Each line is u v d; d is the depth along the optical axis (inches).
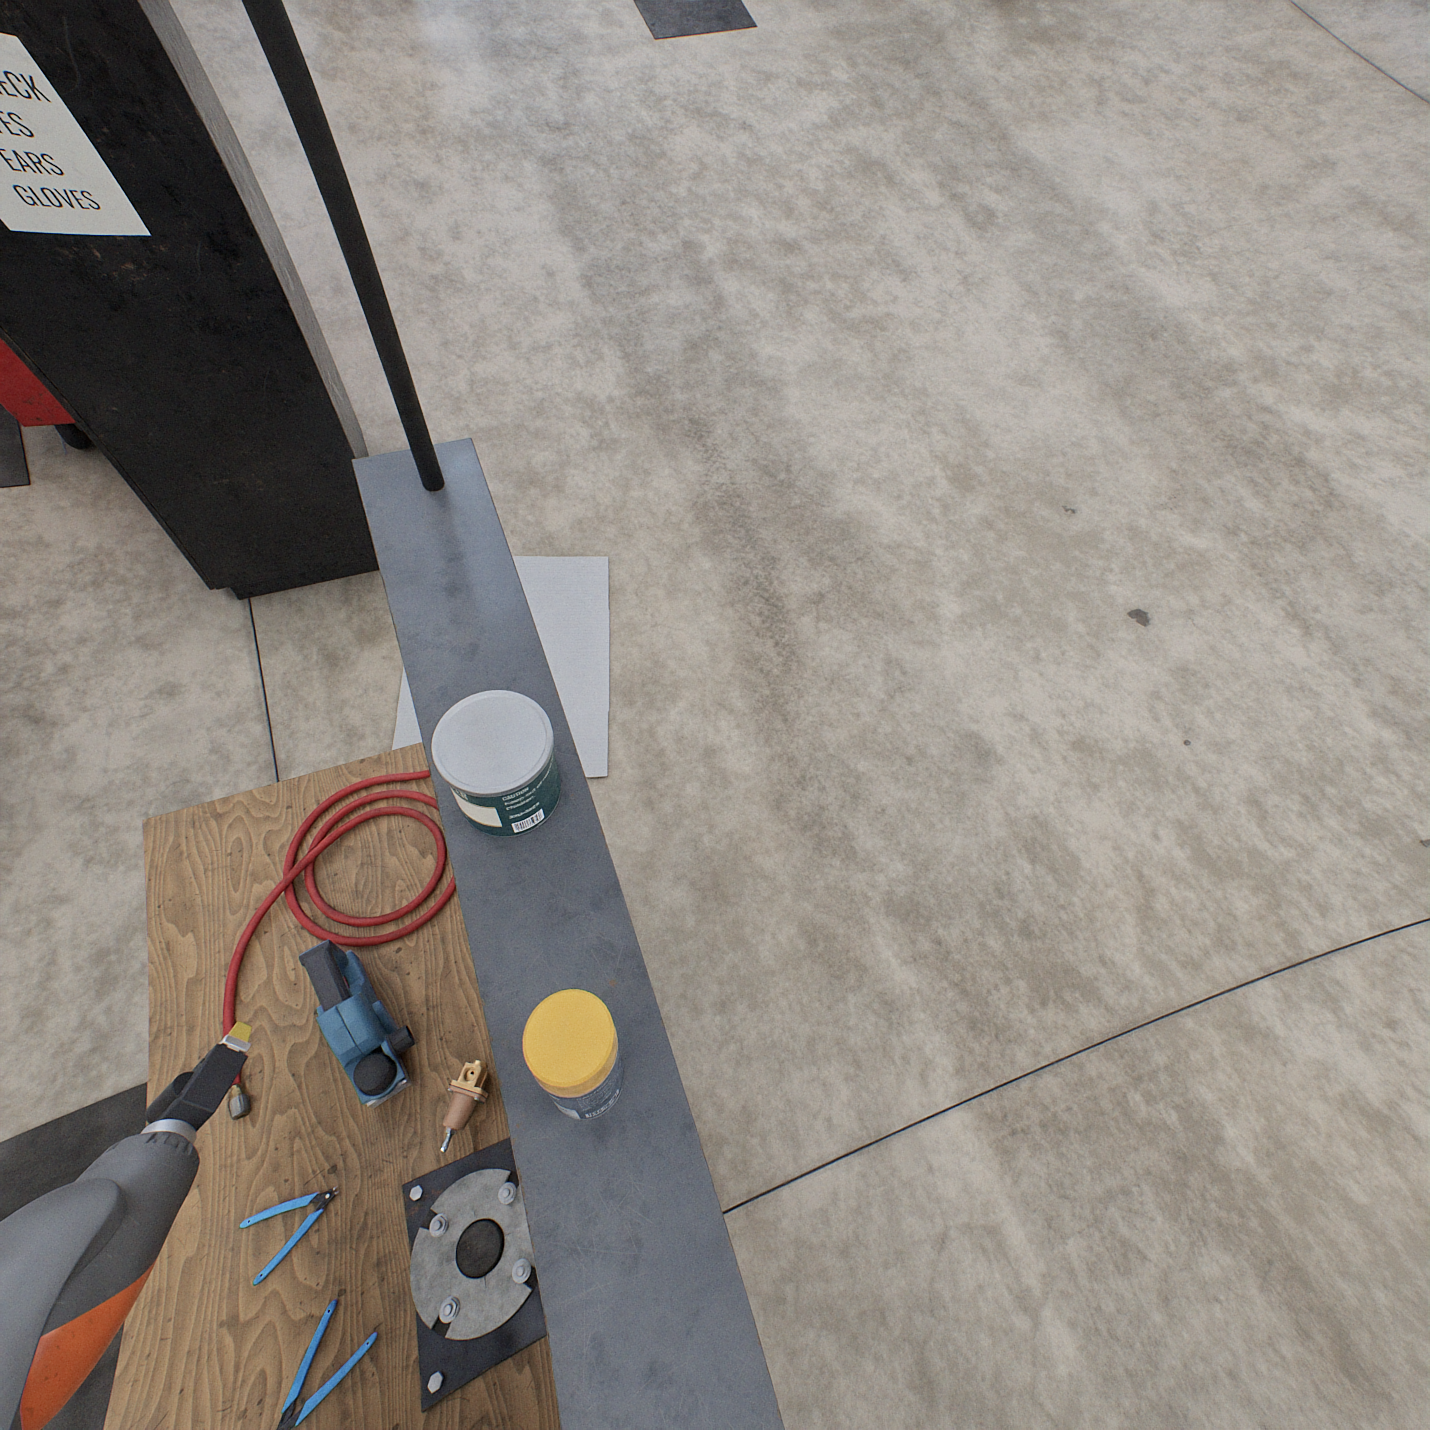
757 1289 83.85
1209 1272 88.11
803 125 185.93
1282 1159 93.45
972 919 102.99
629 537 128.35
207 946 62.83
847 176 178.32
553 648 117.30
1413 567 135.56
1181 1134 93.51
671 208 168.89
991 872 106.12
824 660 119.94
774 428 142.01
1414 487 143.90
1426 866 111.16
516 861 35.97
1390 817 114.15
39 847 99.92
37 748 105.53
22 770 104.14
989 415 147.01
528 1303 53.68
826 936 100.59
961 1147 90.98
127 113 74.50
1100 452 144.28
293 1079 59.03
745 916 101.02
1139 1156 92.11
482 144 173.41
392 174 166.20
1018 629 125.05
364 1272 54.40
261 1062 59.43
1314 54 204.23
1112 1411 82.67
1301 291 167.64
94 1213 37.88
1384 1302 89.14
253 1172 56.52
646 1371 28.33
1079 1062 96.05
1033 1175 90.34
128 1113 87.83
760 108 187.75
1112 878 106.98
